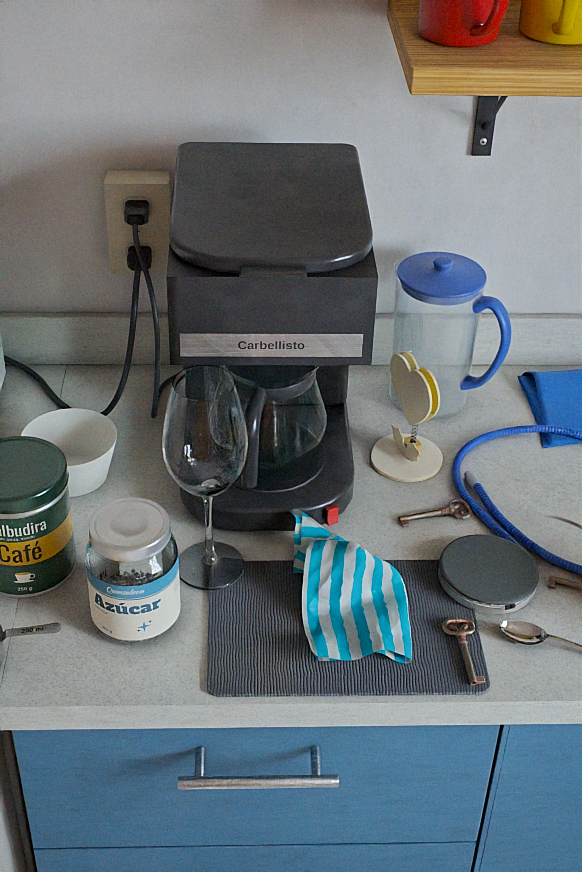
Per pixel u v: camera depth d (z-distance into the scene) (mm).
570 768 1176
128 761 1147
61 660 1106
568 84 1082
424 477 1327
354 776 1173
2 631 1091
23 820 1336
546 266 1448
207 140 1336
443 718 1091
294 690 1080
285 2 1246
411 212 1398
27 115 1311
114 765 1150
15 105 1304
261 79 1295
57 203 1376
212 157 1220
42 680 1086
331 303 1083
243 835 1226
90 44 1266
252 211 1126
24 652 1113
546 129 1341
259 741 1135
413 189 1380
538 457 1367
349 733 1132
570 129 1342
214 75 1291
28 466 1134
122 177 1337
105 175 1357
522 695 1086
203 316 1086
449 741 1144
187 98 1305
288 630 1138
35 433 1313
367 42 1274
